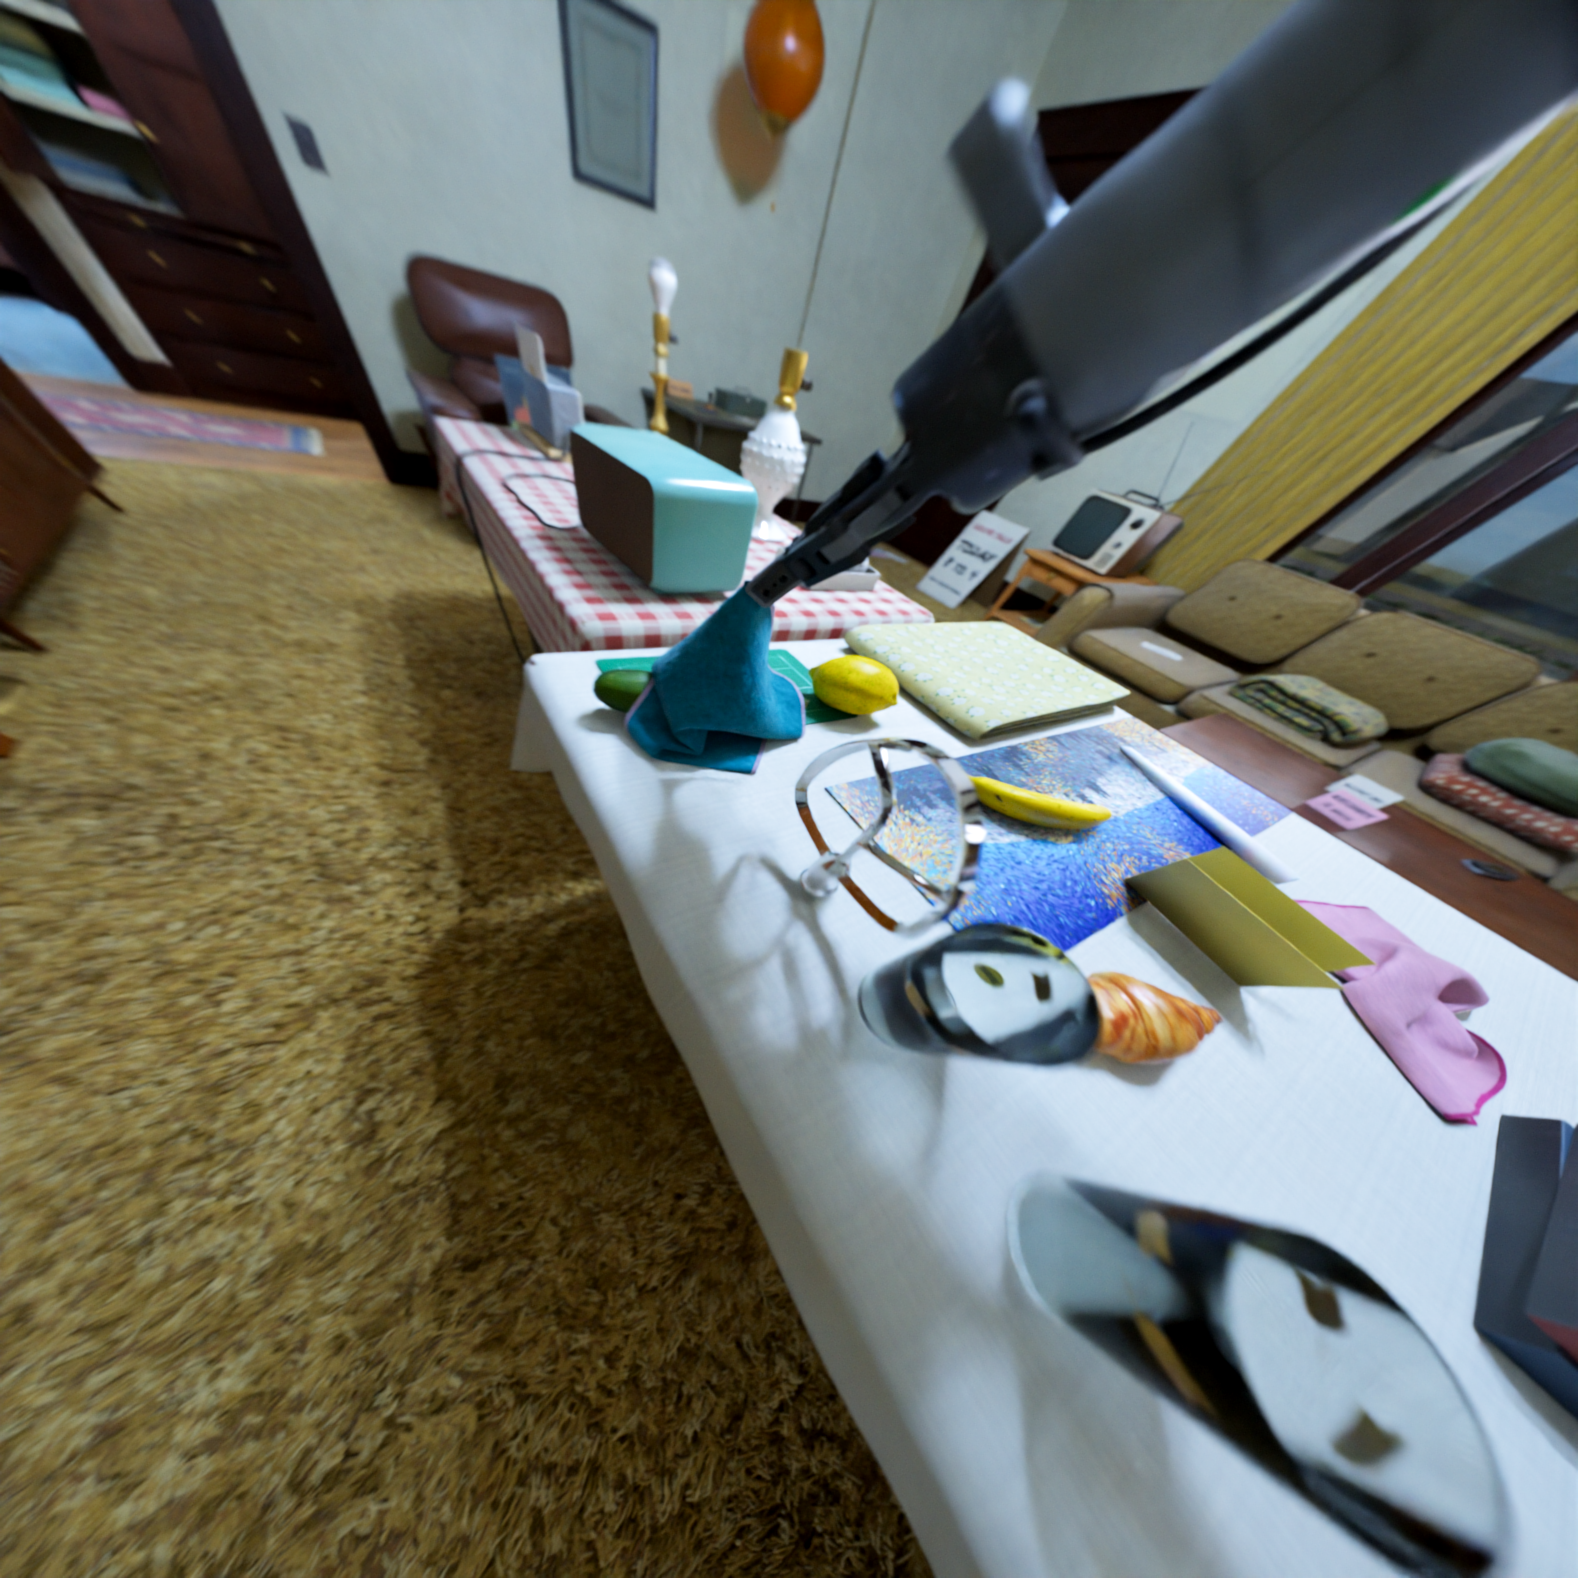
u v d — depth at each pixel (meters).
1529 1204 0.249
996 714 0.486
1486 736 1.480
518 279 2.019
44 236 2.178
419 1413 0.513
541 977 0.866
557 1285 0.601
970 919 0.324
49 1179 0.578
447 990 0.819
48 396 2.334
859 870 0.339
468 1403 0.525
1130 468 2.305
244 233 2.361
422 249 1.854
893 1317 0.181
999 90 0.132
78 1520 0.436
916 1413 0.168
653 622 0.553
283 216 1.668
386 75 1.530
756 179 2.036
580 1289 0.605
